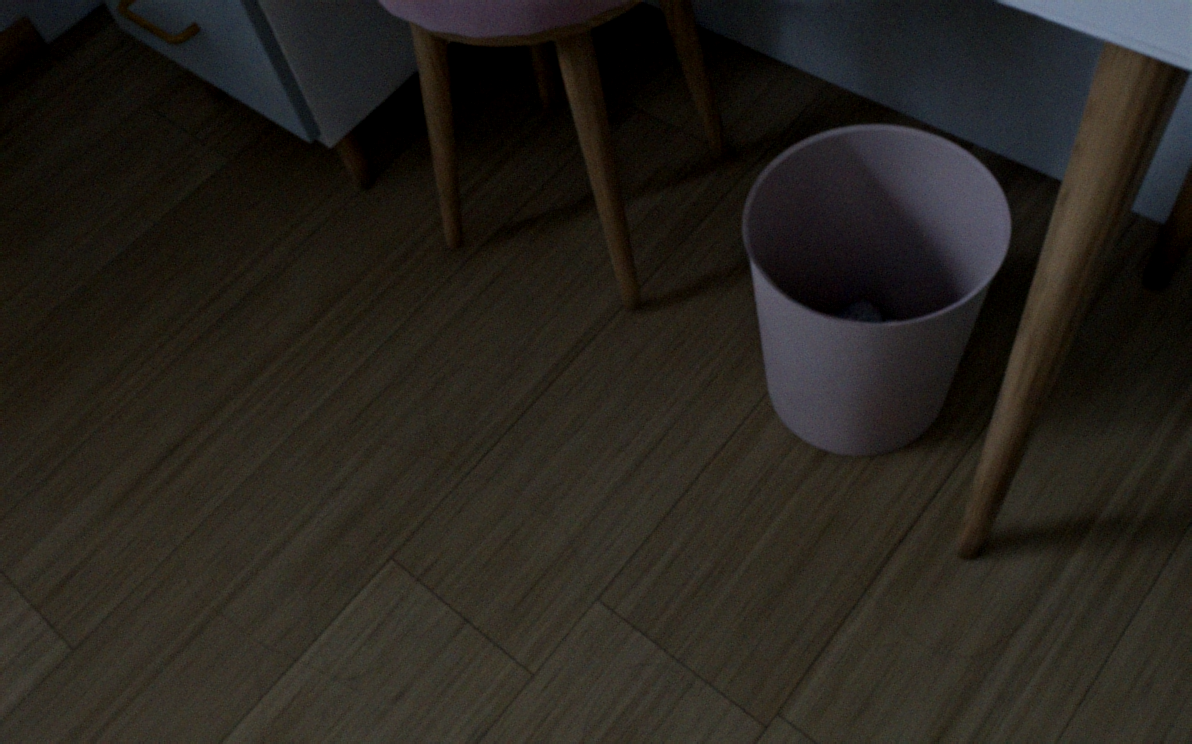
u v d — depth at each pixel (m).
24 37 1.568
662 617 1.004
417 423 1.158
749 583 1.008
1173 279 1.111
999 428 0.792
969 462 1.039
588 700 0.974
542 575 1.044
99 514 1.158
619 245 1.102
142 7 1.252
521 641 1.012
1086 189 0.570
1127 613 0.942
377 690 1.008
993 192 0.898
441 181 1.169
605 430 1.119
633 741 0.949
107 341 1.286
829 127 1.292
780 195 0.978
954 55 1.172
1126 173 0.552
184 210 1.383
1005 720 0.911
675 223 1.250
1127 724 0.895
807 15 1.275
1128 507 0.992
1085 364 1.075
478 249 1.274
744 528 1.038
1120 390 1.055
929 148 0.942
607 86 1.386
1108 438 1.030
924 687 0.935
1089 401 1.054
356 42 1.180
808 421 1.031
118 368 1.261
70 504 1.171
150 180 1.423
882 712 0.930
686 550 1.035
